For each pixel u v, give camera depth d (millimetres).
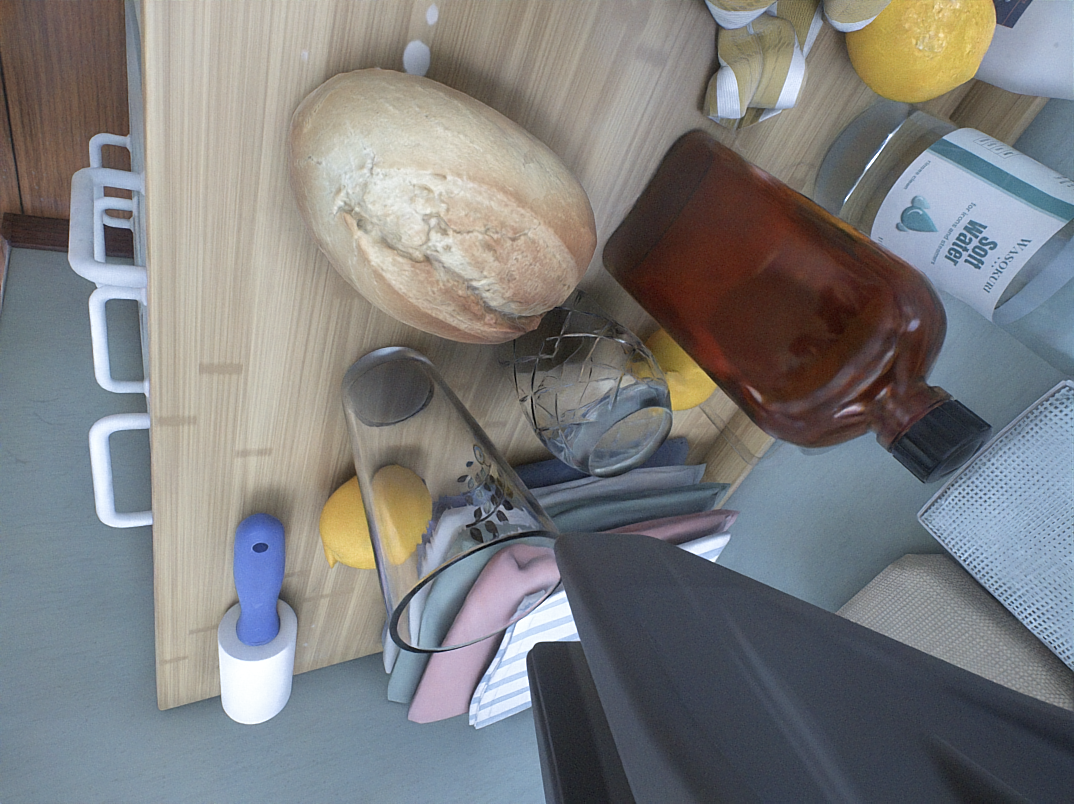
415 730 561
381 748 539
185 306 274
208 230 256
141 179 423
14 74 799
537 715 67
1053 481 363
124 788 453
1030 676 370
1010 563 384
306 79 235
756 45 300
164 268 259
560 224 244
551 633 471
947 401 233
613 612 53
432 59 251
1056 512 363
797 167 394
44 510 591
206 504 361
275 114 238
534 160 233
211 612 434
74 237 346
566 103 291
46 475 619
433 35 245
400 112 210
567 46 272
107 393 727
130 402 729
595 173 326
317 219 229
